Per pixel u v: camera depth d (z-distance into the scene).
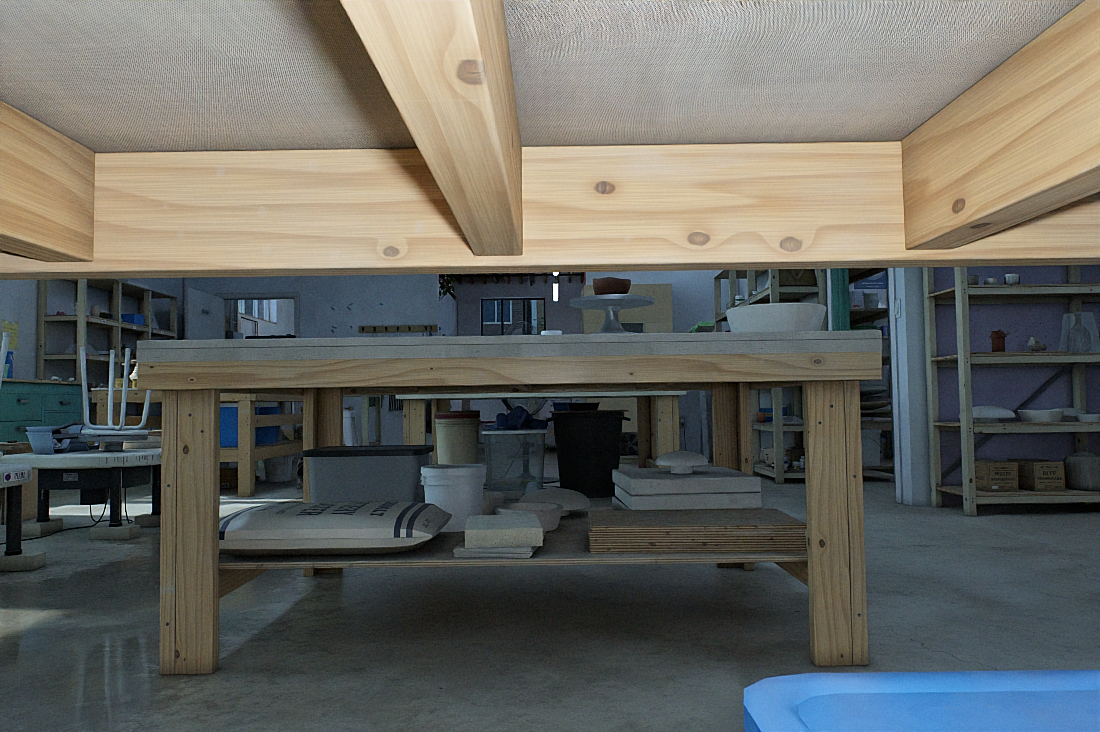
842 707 0.407
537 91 0.504
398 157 0.606
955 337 4.625
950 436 4.598
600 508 2.850
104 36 0.422
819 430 1.852
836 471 1.847
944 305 4.634
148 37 0.423
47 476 3.858
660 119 0.556
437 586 2.692
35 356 7.104
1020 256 0.602
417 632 2.146
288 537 1.942
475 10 0.241
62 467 3.757
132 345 8.742
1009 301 4.601
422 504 2.201
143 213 0.605
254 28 0.415
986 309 4.633
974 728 0.379
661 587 2.632
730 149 0.606
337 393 2.960
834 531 1.841
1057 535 3.526
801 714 0.399
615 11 0.402
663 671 1.806
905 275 4.644
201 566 1.841
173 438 1.855
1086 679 0.434
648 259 0.602
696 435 8.688
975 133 0.498
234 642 2.077
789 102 0.528
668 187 0.605
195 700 1.666
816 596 1.834
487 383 1.820
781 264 0.615
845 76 0.487
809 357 1.821
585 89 0.501
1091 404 4.604
